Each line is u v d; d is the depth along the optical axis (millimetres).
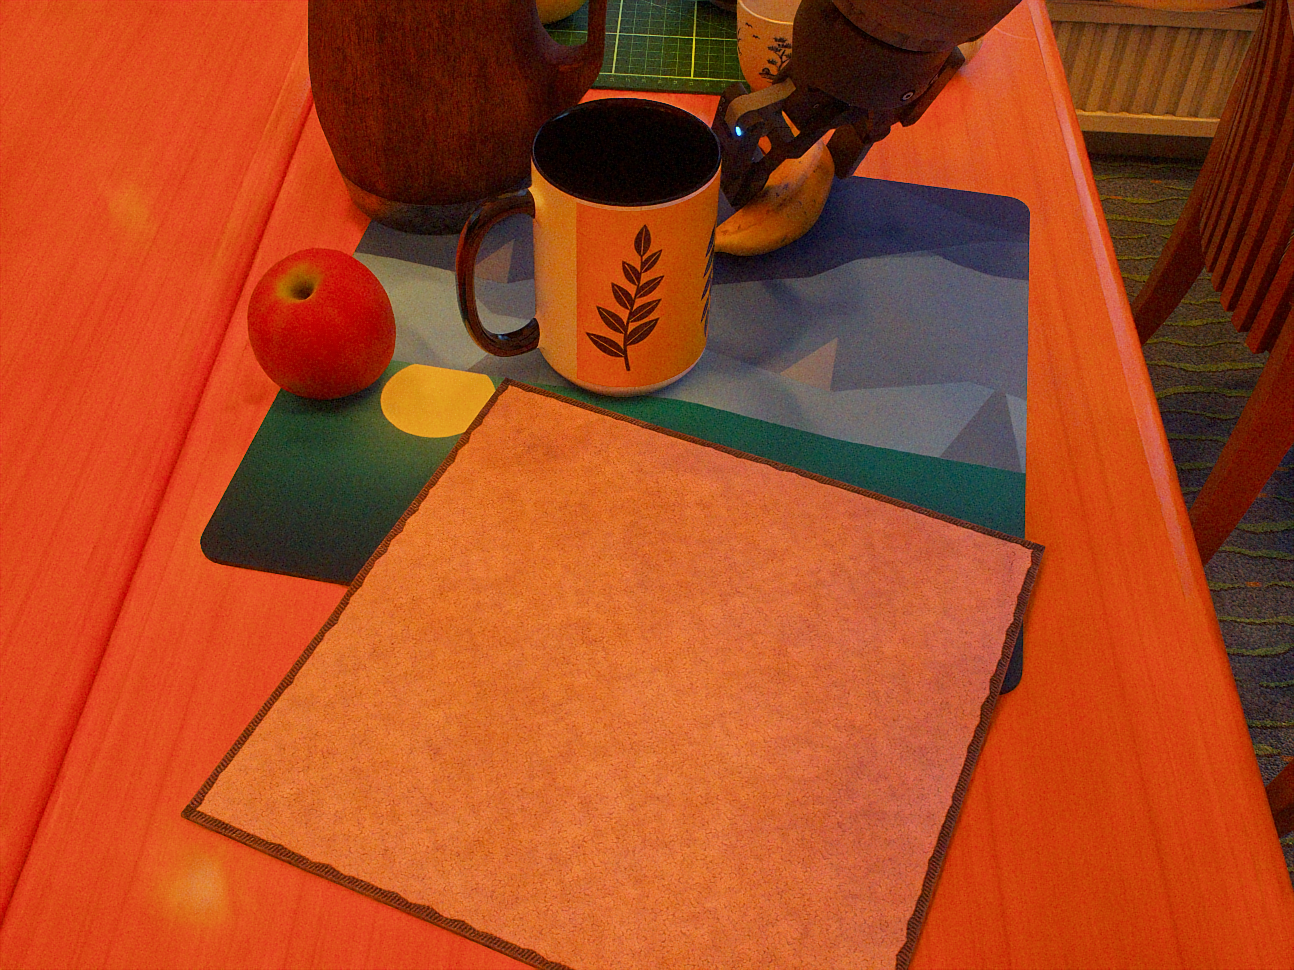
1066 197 864
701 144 687
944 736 597
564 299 688
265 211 843
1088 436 724
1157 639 638
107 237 811
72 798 570
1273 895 556
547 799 571
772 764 585
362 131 763
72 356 743
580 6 968
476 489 680
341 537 661
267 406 722
